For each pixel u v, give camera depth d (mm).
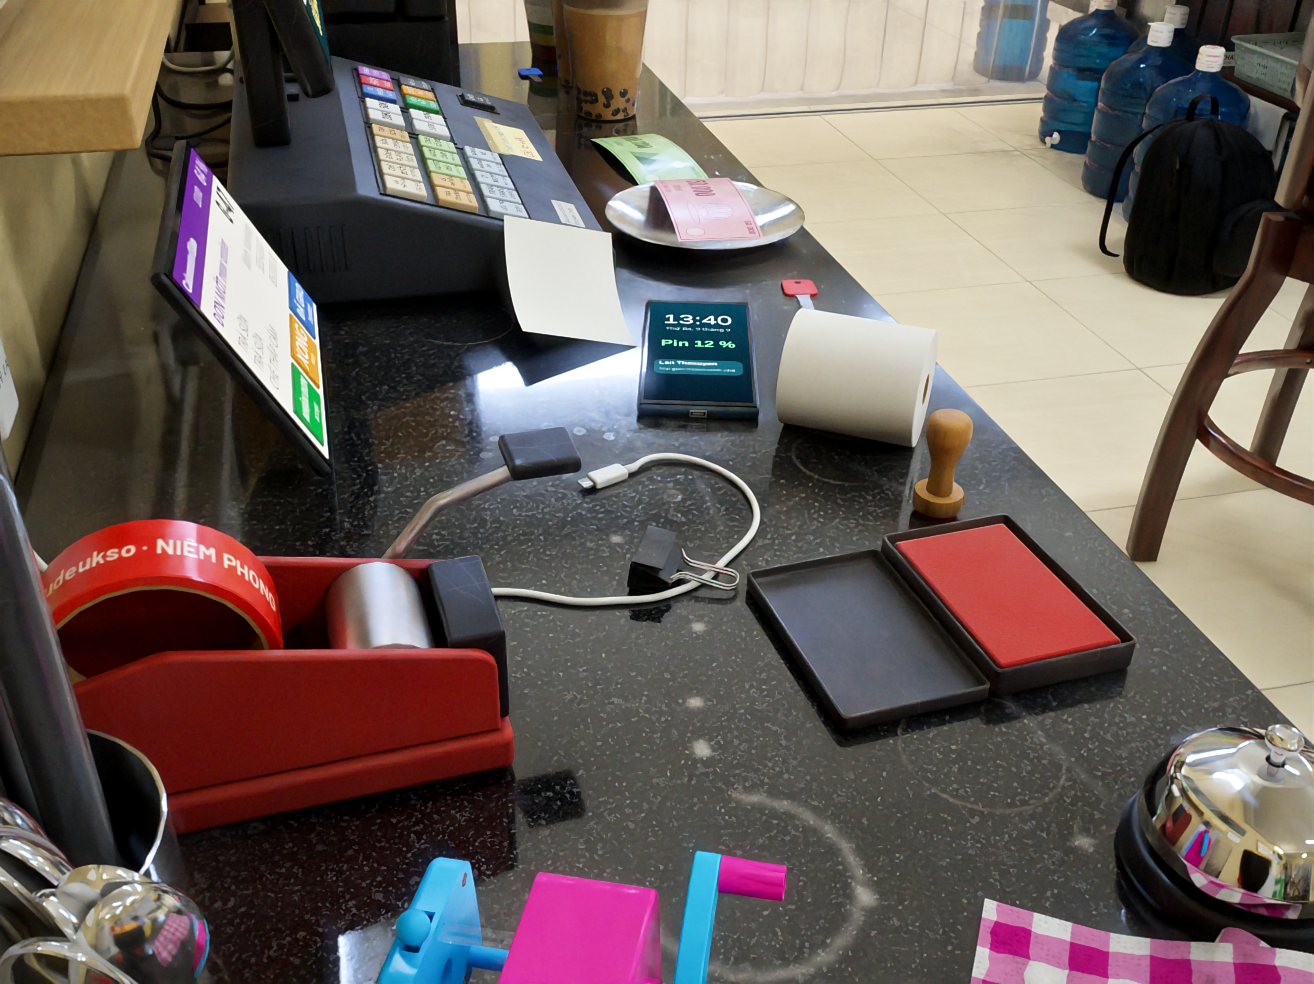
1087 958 441
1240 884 438
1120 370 2855
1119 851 485
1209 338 2005
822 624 594
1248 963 426
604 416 765
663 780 511
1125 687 566
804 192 3816
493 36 5393
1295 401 2375
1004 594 598
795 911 458
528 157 1051
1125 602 619
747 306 882
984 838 489
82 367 803
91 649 496
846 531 665
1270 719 550
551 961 354
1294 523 2338
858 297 923
